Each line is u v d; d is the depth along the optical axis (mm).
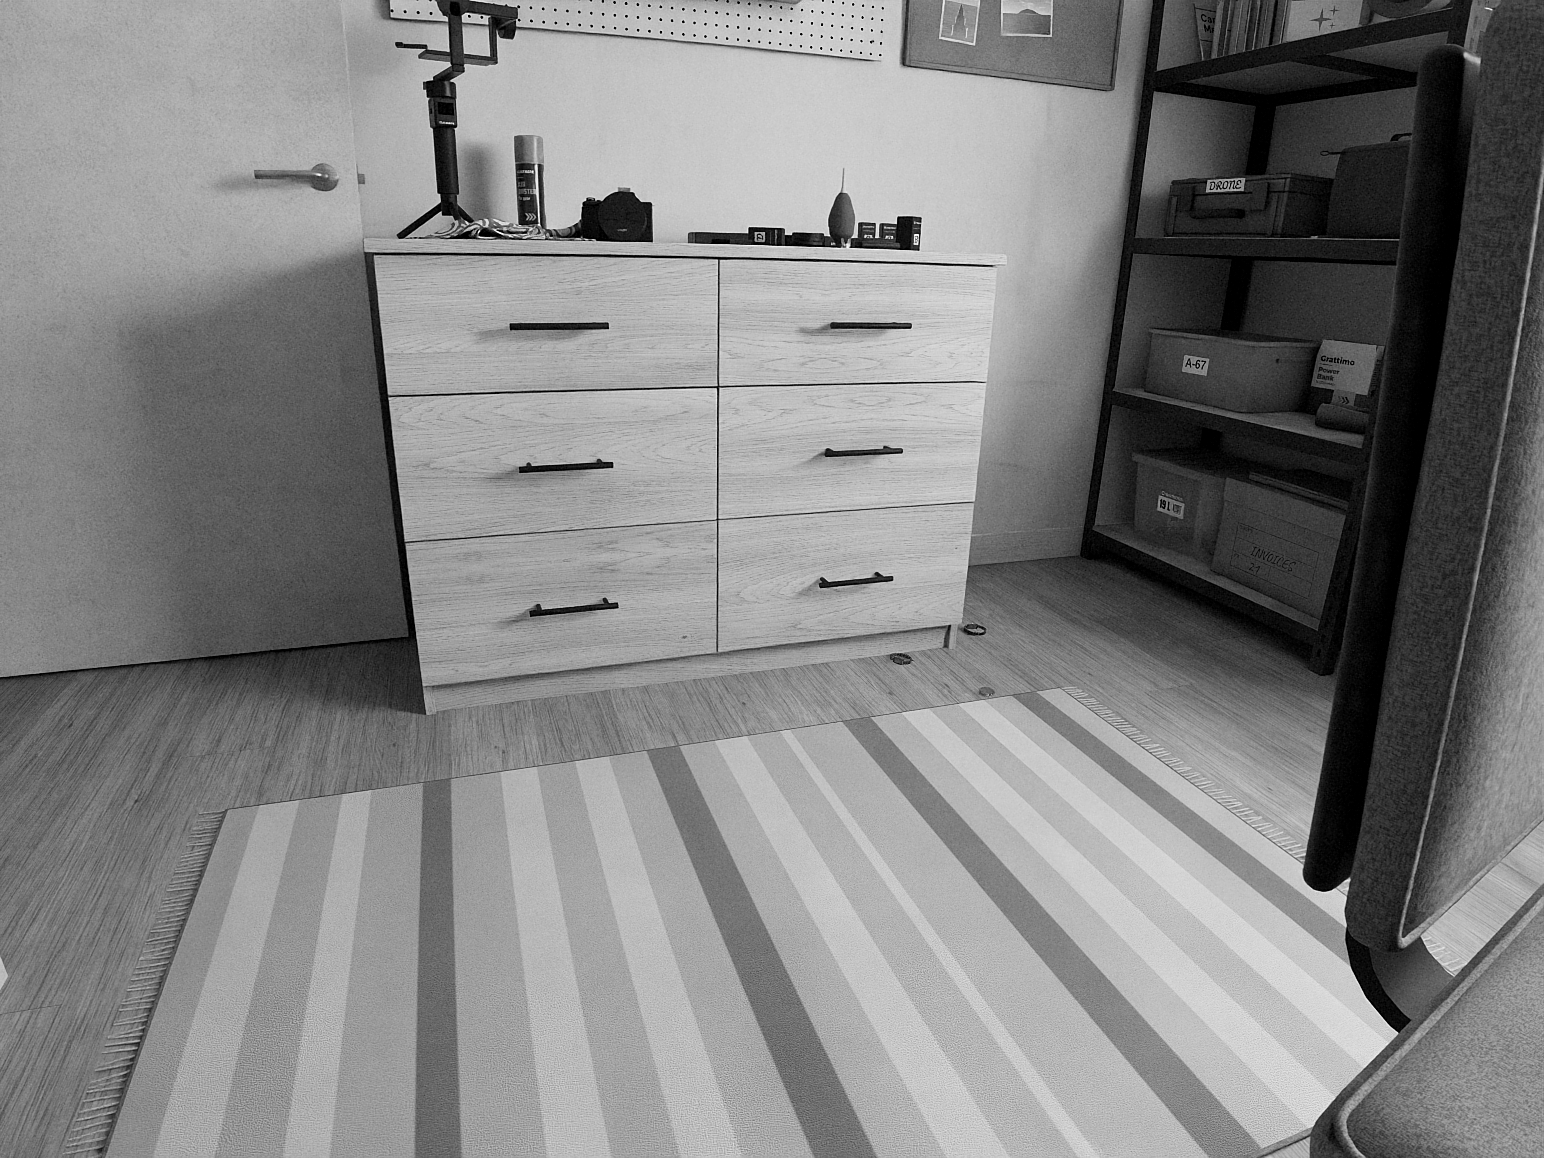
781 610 1897
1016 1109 942
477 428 1573
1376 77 2053
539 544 1680
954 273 1768
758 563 1842
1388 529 393
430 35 1802
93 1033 991
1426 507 365
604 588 1751
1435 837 396
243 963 1103
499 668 1735
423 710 1757
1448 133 347
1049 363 2550
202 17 1553
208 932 1151
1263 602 2162
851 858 1349
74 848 1307
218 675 1871
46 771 1499
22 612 1779
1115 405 2579
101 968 1086
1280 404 2278
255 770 1533
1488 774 398
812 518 1848
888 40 2105
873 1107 943
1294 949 1172
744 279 1638
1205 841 1401
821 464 1814
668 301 1607
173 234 1654
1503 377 335
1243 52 2022
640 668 1870
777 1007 1072
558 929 1188
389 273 1444
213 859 1293
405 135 1850
